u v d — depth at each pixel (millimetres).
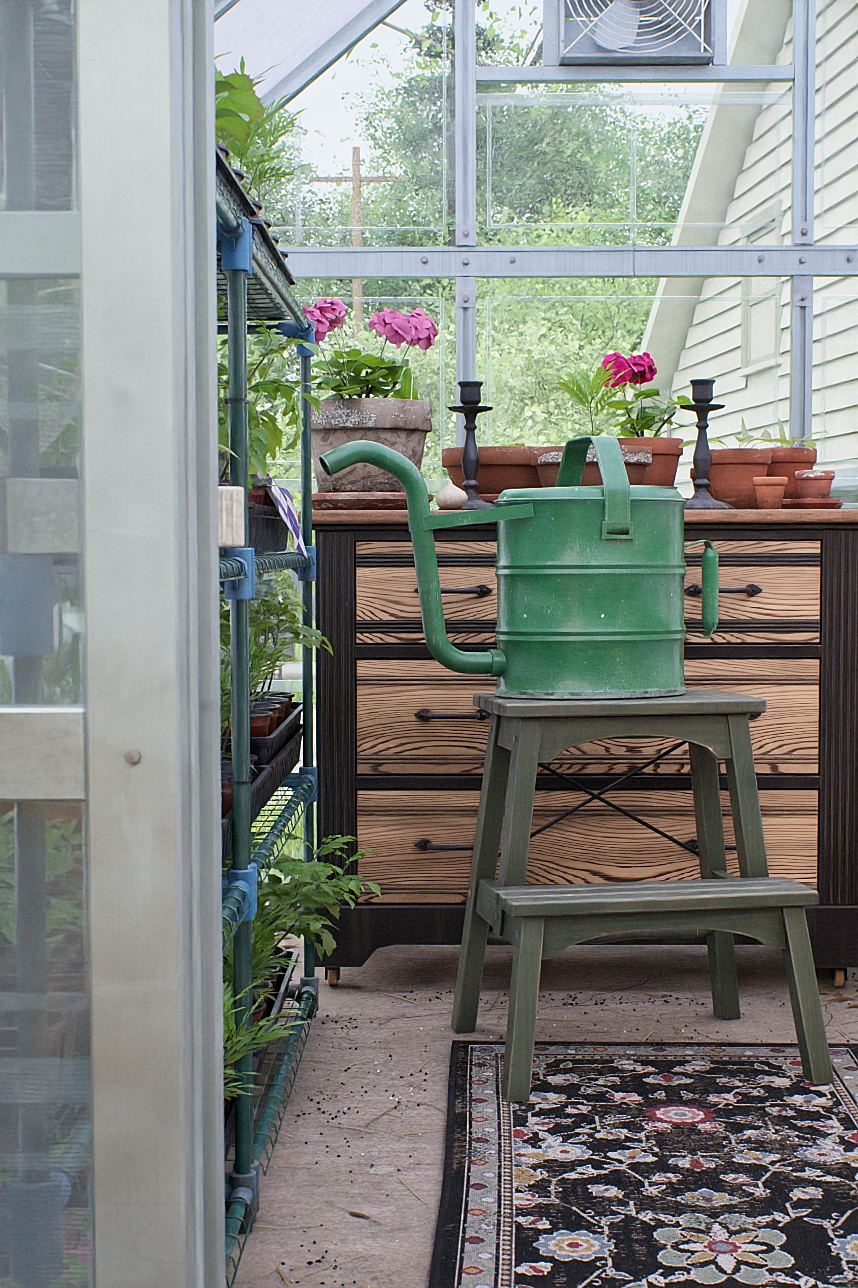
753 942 2898
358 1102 2346
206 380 881
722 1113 2282
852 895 2900
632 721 2513
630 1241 1866
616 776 2897
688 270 3326
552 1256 1827
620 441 3120
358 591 2888
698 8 3277
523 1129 2220
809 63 3292
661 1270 1791
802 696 2889
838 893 2902
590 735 2503
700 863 2747
